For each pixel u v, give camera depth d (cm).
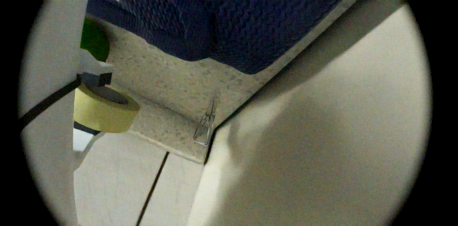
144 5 11.8
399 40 8.4
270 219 11.0
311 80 14.3
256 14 10.7
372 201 6.4
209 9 11.0
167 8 11.6
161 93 26.3
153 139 25.2
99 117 11.1
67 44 7.0
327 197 8.4
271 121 16.8
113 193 21.1
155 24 12.8
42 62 6.0
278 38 11.5
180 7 11.1
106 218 19.3
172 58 20.7
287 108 15.5
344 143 9.1
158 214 22.3
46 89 6.5
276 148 14.2
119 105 12.3
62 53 6.9
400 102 7.2
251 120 20.7
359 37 11.4
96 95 11.4
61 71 7.1
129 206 21.2
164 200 23.5
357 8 12.7
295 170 11.3
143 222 21.0
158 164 25.6
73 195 9.8
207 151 30.2
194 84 23.2
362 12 12.0
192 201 25.1
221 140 26.7
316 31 14.8
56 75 6.9
